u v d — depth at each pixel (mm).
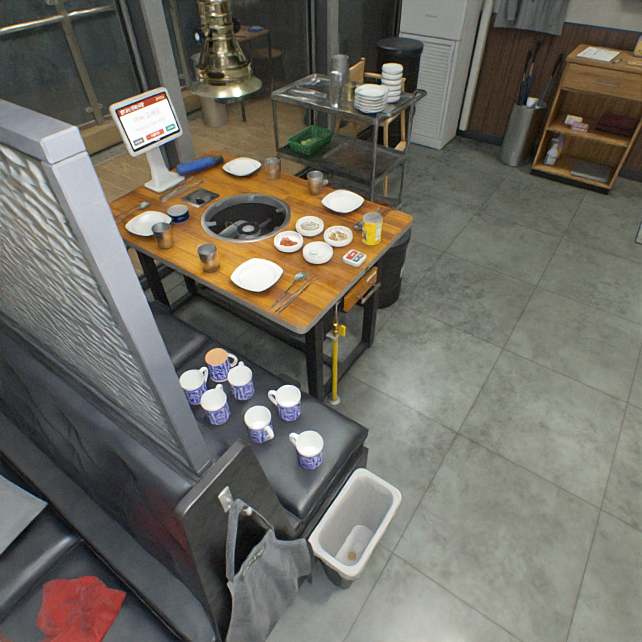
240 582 889
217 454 704
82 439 862
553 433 1937
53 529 1251
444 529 1658
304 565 1294
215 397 1503
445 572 1554
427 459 1859
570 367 2195
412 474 1813
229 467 692
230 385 1517
